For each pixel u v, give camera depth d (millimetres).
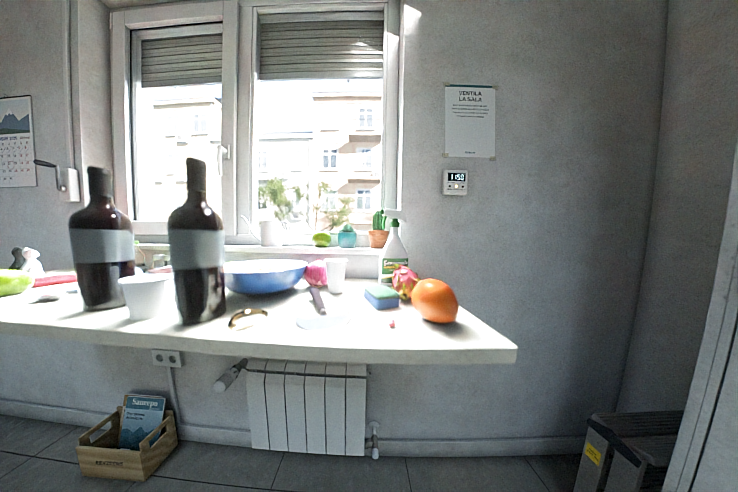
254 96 743
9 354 766
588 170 640
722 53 484
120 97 728
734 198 293
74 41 634
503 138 638
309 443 624
